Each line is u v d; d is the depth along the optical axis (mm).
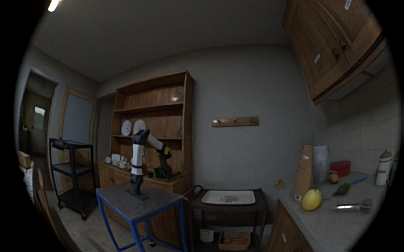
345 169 386
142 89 1656
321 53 462
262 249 692
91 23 719
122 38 1183
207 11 996
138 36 1231
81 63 1336
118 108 1607
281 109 1231
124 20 913
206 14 1037
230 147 1282
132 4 740
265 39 1341
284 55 1333
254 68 1391
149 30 1176
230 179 1212
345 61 279
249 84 1367
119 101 1627
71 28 570
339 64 331
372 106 240
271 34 1231
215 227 1107
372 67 152
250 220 1045
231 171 1228
